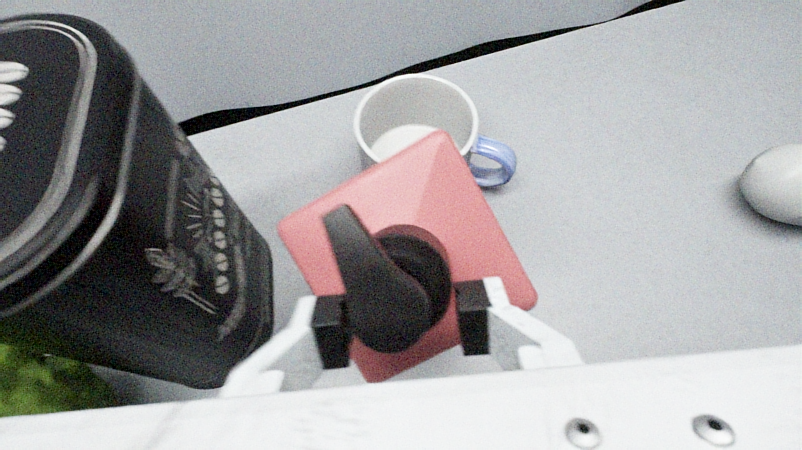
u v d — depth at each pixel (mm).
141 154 173
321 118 415
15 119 153
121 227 155
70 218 135
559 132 400
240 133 409
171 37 343
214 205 243
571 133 399
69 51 168
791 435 69
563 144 394
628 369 85
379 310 107
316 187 379
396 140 394
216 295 230
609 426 74
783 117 401
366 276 107
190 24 336
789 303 322
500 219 360
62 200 137
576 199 367
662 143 391
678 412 75
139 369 220
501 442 74
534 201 367
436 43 431
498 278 132
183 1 319
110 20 316
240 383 105
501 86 428
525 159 387
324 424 82
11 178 141
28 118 153
